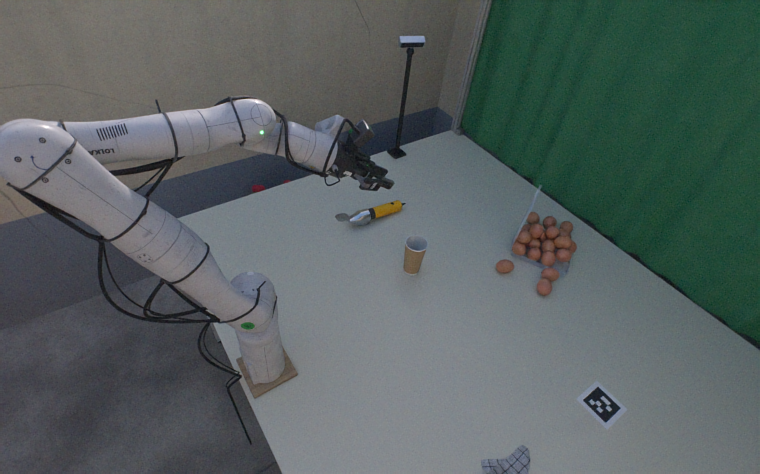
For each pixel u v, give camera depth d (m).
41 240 1.701
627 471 0.946
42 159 0.505
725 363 1.164
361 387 1.035
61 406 1.659
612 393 1.075
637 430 1.013
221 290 0.725
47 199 0.527
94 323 1.924
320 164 0.814
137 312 1.981
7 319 1.847
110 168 1.664
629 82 1.246
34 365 1.766
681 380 1.116
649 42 1.164
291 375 1.030
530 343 1.160
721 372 1.143
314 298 1.210
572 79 1.397
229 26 1.563
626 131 1.309
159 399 1.708
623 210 1.412
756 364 1.169
